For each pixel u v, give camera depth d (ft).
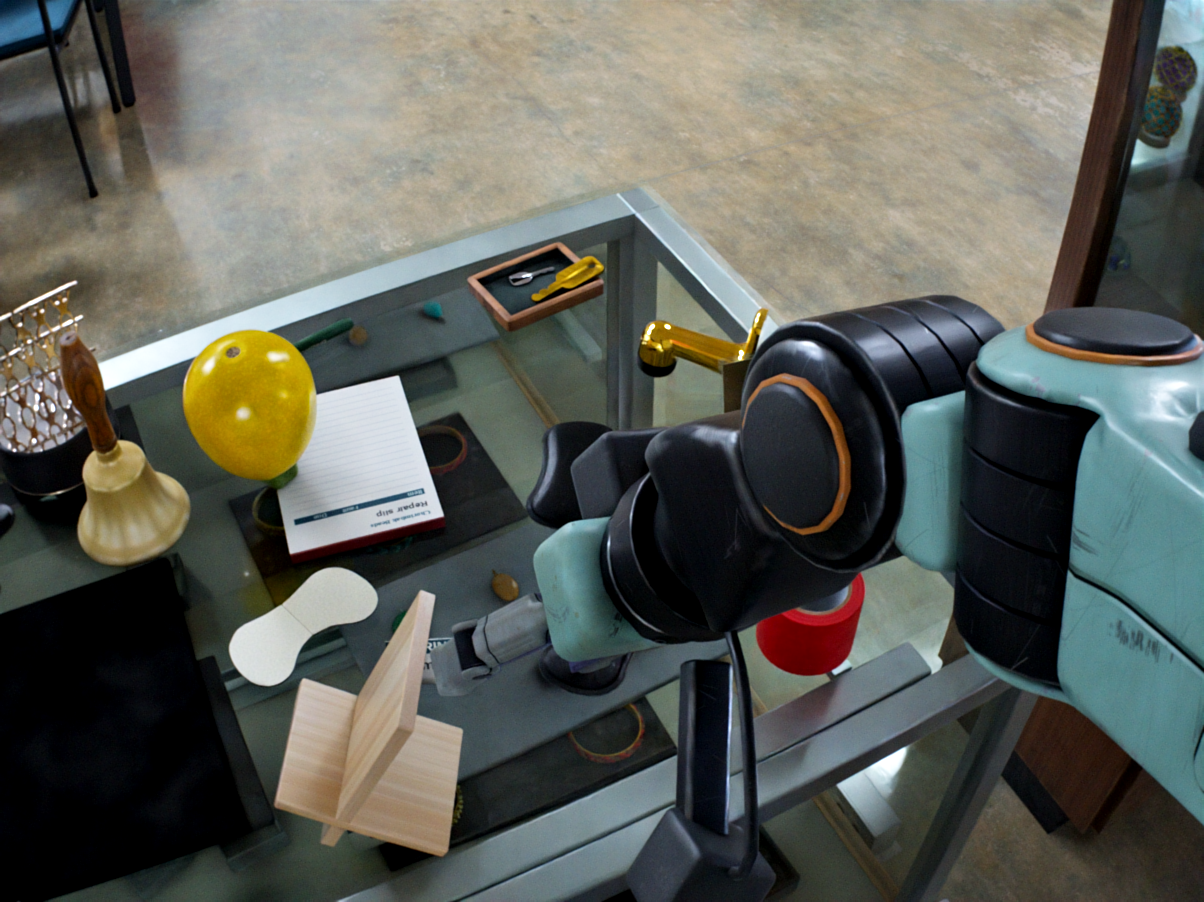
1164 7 3.335
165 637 2.310
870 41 10.883
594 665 1.382
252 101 10.058
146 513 2.462
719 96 10.023
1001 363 0.615
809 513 0.741
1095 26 11.560
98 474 2.394
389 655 1.970
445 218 8.734
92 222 8.822
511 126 9.645
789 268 8.347
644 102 9.929
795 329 0.758
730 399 2.236
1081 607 0.573
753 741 0.894
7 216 8.959
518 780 3.765
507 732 3.041
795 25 11.062
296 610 2.371
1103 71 3.568
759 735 2.254
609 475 1.069
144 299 8.118
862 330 0.730
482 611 3.304
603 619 1.025
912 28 11.144
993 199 9.042
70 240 8.663
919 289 8.217
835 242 8.573
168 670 2.255
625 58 10.493
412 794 2.057
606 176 9.123
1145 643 0.538
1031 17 11.560
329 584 2.419
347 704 2.111
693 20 11.077
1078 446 0.571
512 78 10.225
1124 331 0.596
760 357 0.794
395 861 3.551
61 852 1.954
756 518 0.834
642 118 9.741
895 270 8.360
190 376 2.347
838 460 0.717
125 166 9.387
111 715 2.175
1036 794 5.362
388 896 2.009
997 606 0.632
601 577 1.037
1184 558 0.506
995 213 8.907
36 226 8.827
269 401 2.320
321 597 2.395
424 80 10.223
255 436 2.330
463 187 9.018
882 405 0.706
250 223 8.731
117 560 2.454
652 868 0.917
